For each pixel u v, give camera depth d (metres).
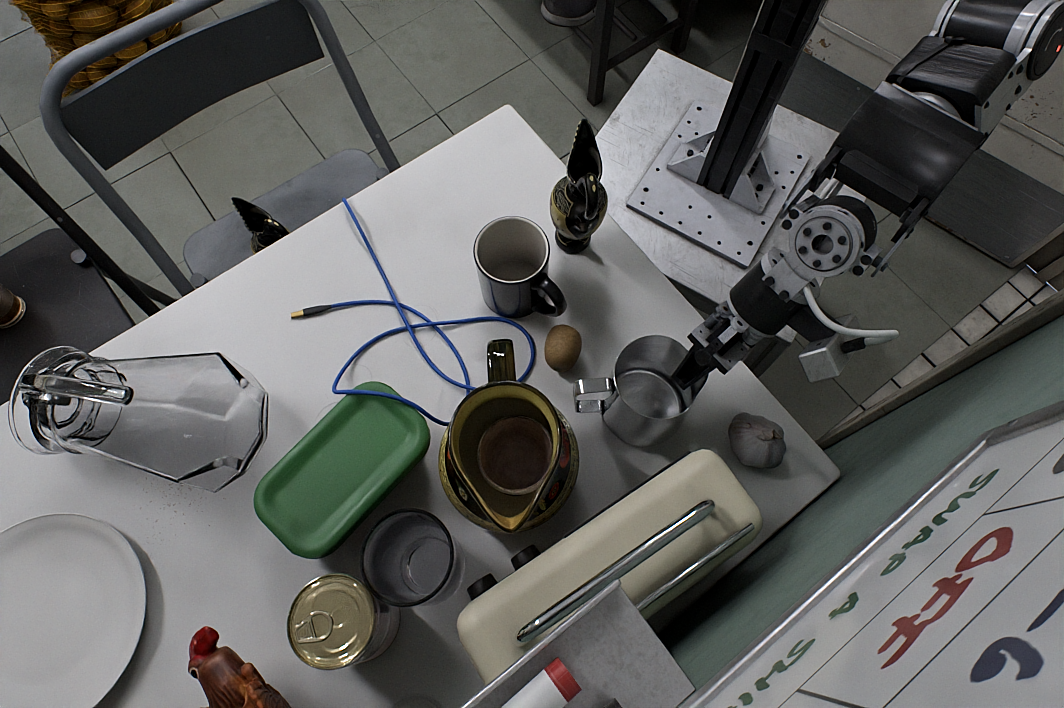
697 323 0.782
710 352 0.559
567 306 0.790
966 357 0.763
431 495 0.711
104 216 1.681
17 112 1.799
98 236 1.660
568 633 0.322
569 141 1.763
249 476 0.718
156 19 0.879
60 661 0.647
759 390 0.753
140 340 0.775
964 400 0.605
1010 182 1.451
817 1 0.769
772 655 0.294
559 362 0.724
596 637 0.322
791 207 0.563
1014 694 0.147
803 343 1.556
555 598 0.529
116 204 0.968
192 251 1.129
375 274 0.806
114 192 0.963
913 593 0.240
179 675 0.649
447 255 0.815
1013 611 0.179
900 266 1.629
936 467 0.457
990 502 0.267
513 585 0.535
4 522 0.701
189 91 0.994
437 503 0.708
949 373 0.800
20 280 1.110
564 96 1.817
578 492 0.712
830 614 0.285
